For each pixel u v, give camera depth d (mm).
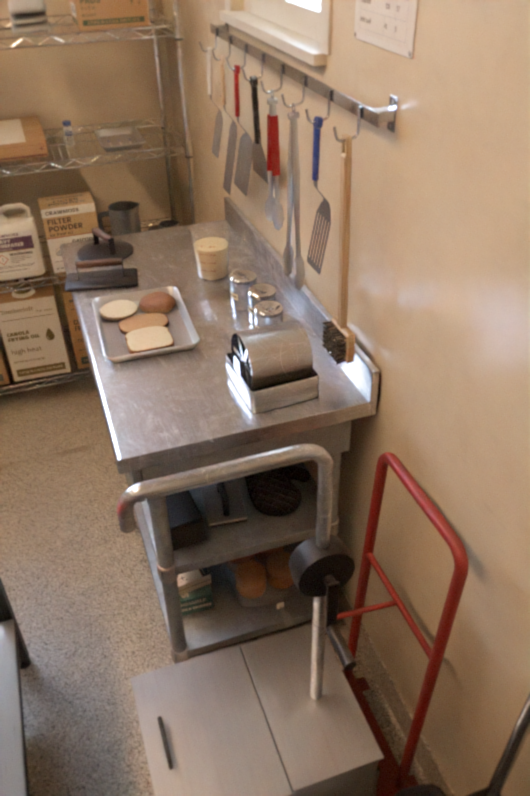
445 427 1309
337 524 1825
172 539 1723
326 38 1426
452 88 1067
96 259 2171
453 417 1272
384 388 1531
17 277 2711
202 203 2829
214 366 1687
